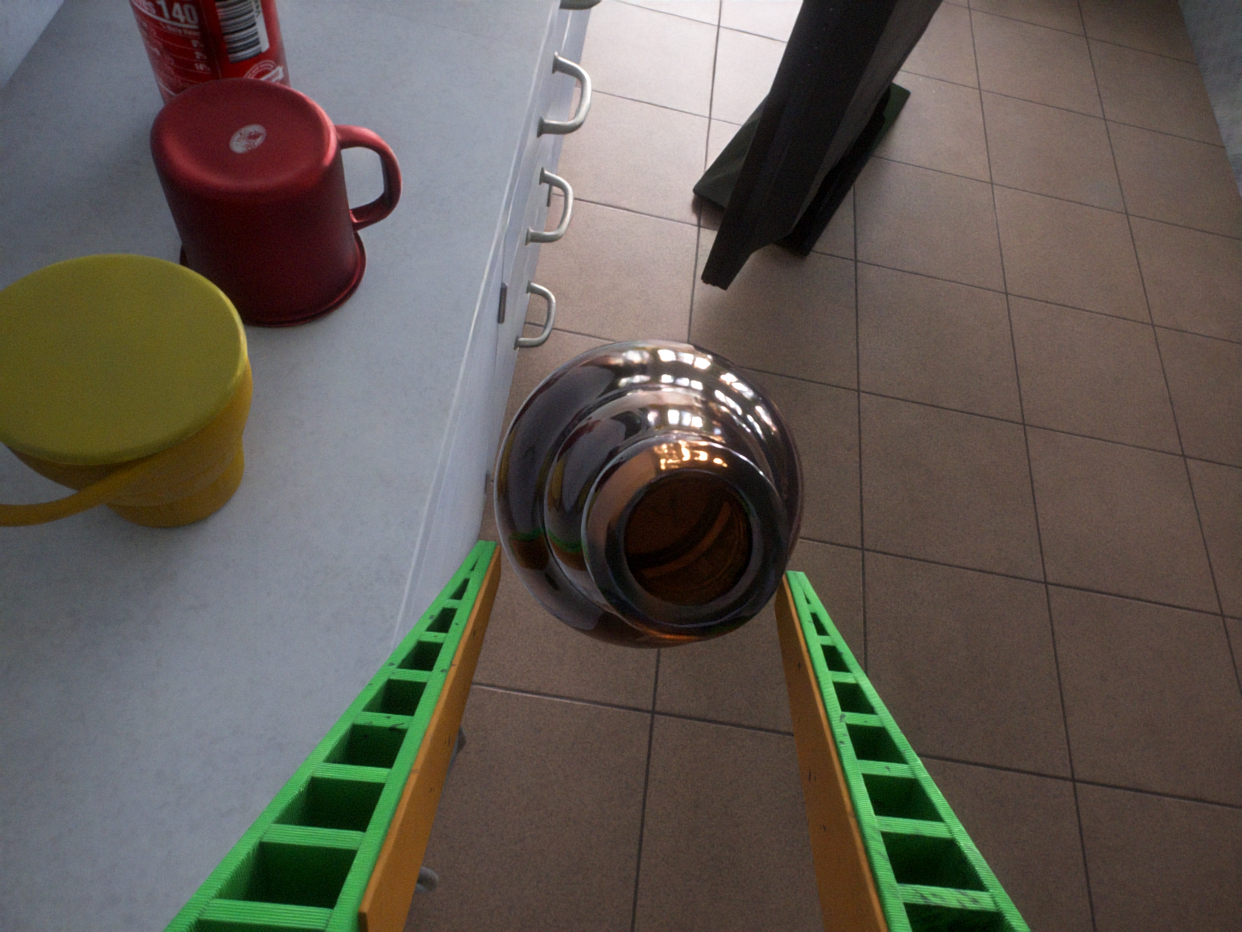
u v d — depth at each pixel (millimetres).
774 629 1247
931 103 1896
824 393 1466
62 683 343
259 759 343
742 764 1148
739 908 1065
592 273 1497
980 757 1213
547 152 1106
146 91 494
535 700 1138
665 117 1719
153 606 363
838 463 1404
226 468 365
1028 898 1134
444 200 496
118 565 368
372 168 498
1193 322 1716
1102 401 1573
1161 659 1340
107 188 458
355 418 421
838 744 135
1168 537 1454
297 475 402
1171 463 1532
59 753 332
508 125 534
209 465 336
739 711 1181
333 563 385
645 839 1082
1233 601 1417
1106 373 1608
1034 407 1537
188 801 332
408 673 141
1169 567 1425
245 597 371
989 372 1556
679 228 1585
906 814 132
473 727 1107
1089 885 1157
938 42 2009
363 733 130
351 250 445
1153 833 1207
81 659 348
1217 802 1246
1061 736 1250
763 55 1869
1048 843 1173
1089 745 1251
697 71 1804
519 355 1390
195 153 378
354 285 454
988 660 1286
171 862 322
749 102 1787
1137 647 1343
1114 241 1789
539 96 809
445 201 496
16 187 448
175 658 355
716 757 1146
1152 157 1948
